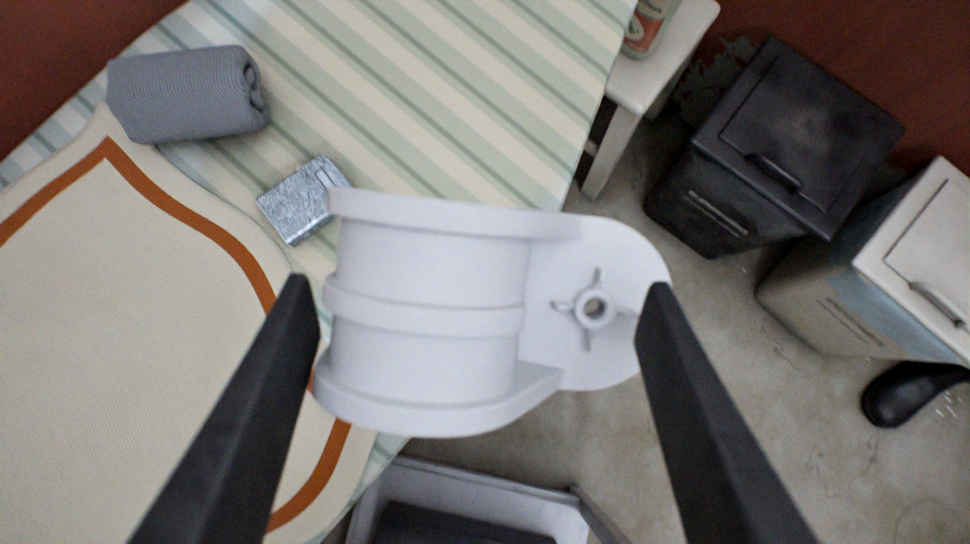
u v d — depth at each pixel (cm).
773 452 121.2
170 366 37.0
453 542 92.5
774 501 7.6
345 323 10.3
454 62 41.5
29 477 35.6
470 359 10.1
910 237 86.4
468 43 41.8
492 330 10.0
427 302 9.7
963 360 85.5
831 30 89.2
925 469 121.6
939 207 87.4
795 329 123.0
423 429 9.7
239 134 40.0
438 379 9.9
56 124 39.7
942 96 85.1
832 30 89.1
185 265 38.2
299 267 38.5
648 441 120.8
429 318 9.5
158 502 7.3
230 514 7.7
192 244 38.5
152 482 35.8
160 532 7.0
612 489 118.9
